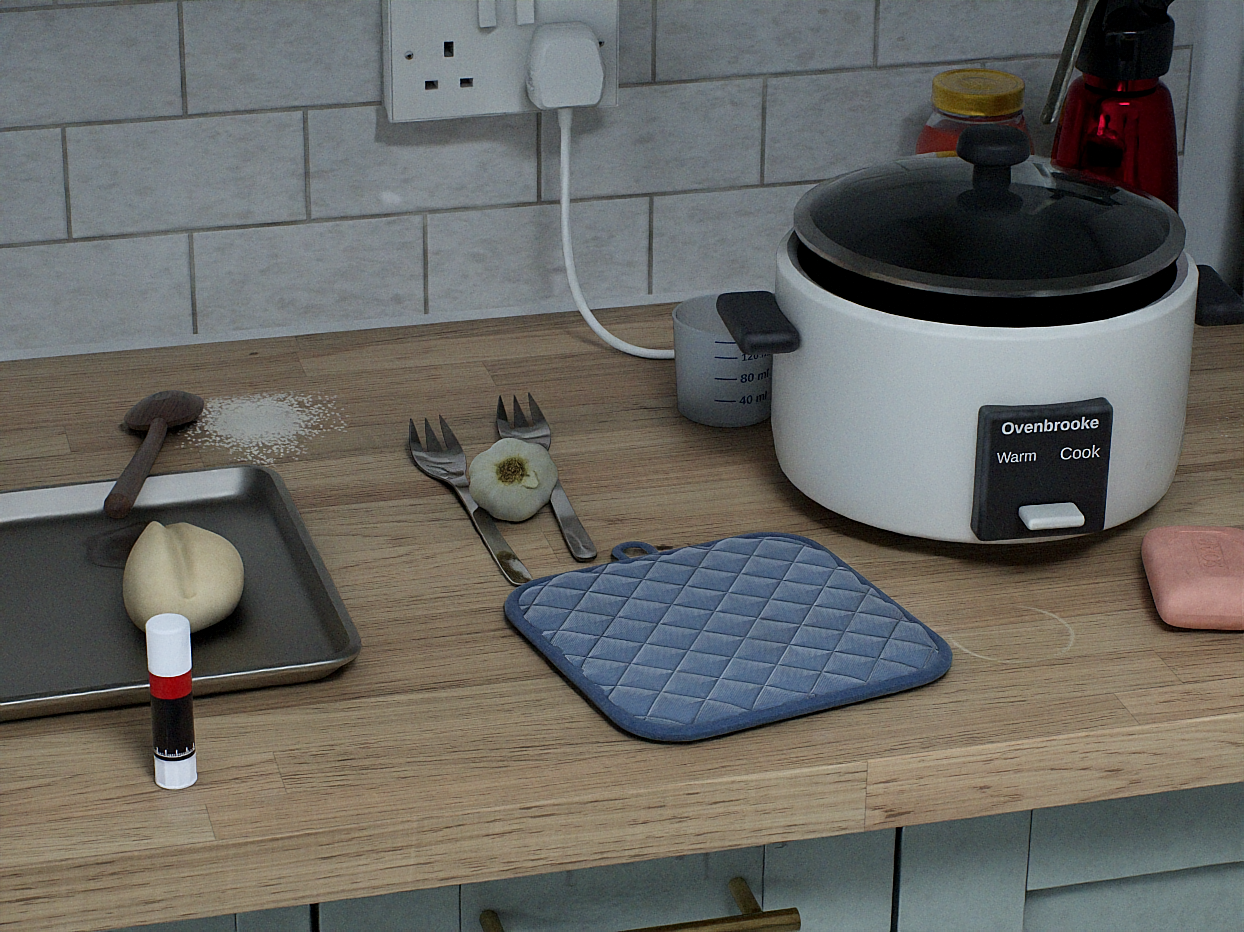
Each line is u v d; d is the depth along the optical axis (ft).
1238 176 7.134
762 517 5.857
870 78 6.772
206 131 6.437
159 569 5.332
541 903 5.137
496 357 6.552
